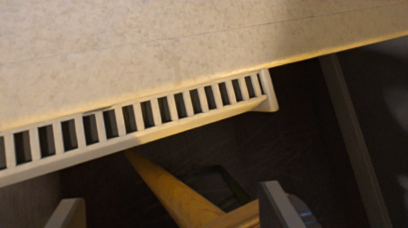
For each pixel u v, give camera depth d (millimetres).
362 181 1156
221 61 149
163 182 461
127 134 328
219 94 386
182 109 367
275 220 90
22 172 287
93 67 124
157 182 481
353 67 1138
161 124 346
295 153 1107
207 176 953
